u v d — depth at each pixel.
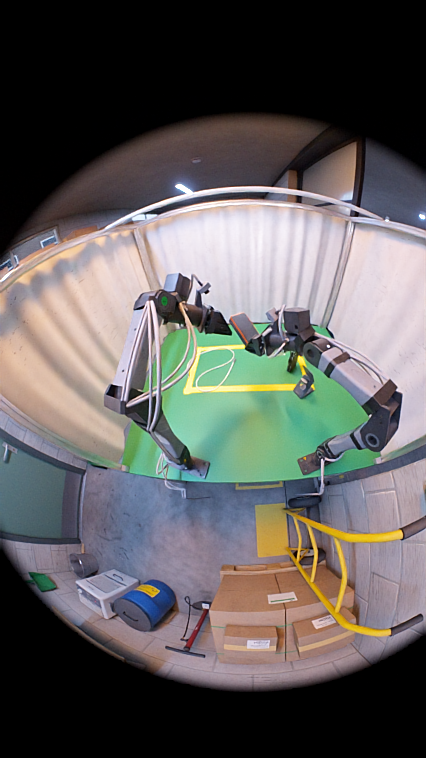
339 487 0.857
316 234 0.584
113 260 0.425
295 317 0.369
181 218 0.480
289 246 0.675
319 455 0.537
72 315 0.323
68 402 0.353
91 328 0.433
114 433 0.603
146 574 0.733
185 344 1.042
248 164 0.521
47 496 0.581
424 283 0.274
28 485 0.397
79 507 0.946
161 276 0.778
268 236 0.627
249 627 0.277
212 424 0.723
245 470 0.614
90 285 0.361
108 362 0.580
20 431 0.433
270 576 0.714
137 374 0.271
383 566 0.319
